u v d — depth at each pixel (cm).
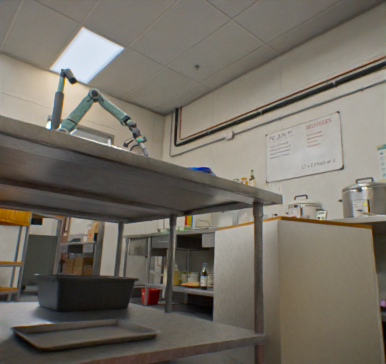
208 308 415.0
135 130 183.0
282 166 381.3
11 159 116.2
